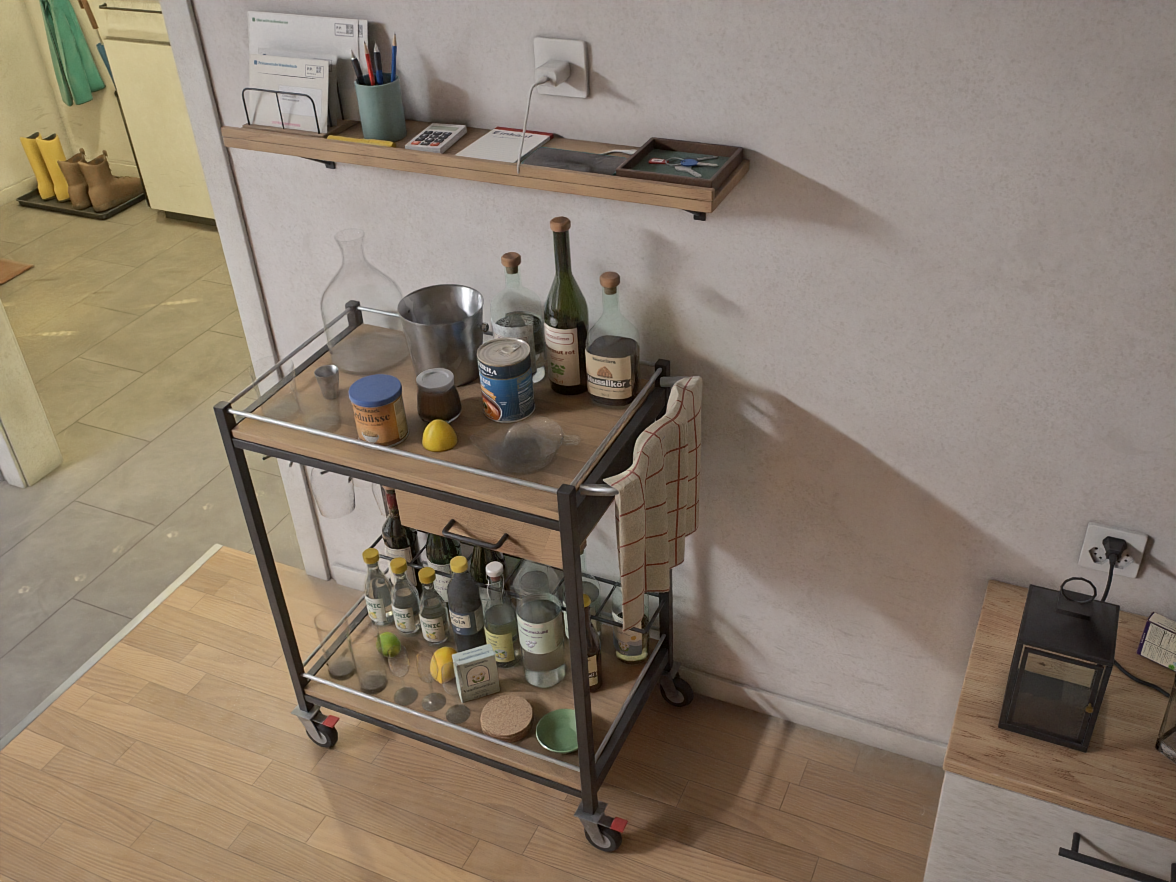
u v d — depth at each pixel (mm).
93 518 3022
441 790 2239
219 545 2901
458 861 2104
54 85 4985
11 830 2209
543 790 2227
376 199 2063
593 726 2137
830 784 2207
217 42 2021
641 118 1751
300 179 2114
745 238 1788
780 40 1594
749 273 1819
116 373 3651
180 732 2394
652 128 1752
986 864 1720
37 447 3150
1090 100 1467
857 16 1533
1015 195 1573
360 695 2180
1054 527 1836
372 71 1776
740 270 1823
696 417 1857
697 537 2183
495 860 2102
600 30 1700
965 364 1745
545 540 1714
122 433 3358
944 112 1553
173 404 3478
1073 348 1658
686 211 1740
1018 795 1613
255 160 2136
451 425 1872
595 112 1779
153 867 2125
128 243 4492
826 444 1937
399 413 1813
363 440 1828
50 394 3562
